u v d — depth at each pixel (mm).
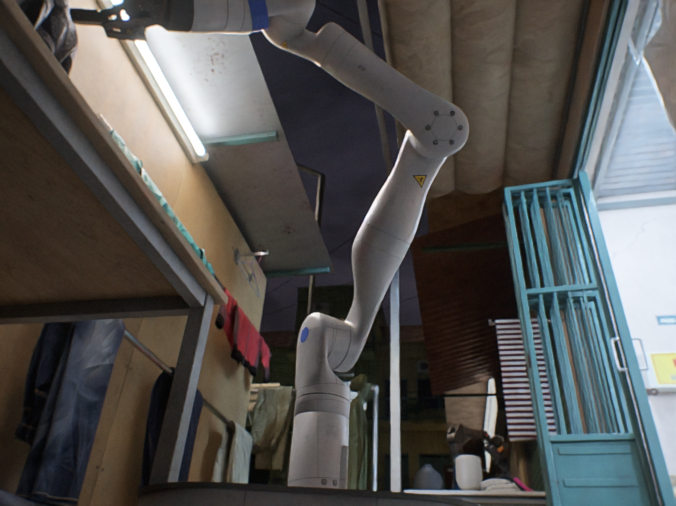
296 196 2923
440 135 878
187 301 1074
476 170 3661
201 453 2490
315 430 850
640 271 3978
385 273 934
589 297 2966
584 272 3184
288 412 3664
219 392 2726
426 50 2917
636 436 2443
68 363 1441
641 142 3891
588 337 2842
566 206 3479
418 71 3029
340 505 620
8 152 793
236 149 2650
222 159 2713
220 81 2317
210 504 617
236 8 808
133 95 2117
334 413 870
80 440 1448
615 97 3567
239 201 2981
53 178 837
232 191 2913
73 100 706
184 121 2382
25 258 1034
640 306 3831
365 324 960
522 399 3037
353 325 982
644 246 4085
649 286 3901
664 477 2284
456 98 3238
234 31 838
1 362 1411
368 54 878
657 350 3639
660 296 3844
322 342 922
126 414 1937
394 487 2887
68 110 721
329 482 811
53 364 1480
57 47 1501
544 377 3086
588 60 2801
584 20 2811
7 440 1414
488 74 3025
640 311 3810
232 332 2723
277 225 3147
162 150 2314
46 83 685
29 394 1417
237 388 2959
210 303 1115
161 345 2204
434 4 2718
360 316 967
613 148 3938
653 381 3429
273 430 3581
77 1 1814
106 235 958
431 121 875
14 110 725
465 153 3565
